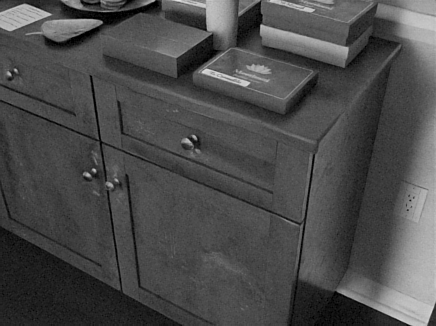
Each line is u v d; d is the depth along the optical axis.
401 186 1.505
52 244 1.730
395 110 1.404
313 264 1.315
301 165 1.036
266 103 1.044
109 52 1.203
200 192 1.229
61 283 1.834
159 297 1.558
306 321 1.464
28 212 1.723
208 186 1.209
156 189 1.320
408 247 1.605
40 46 1.246
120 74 1.152
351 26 1.122
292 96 1.037
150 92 1.128
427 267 1.605
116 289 1.816
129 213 1.418
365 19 1.174
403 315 1.722
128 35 1.270
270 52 1.229
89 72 1.196
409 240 1.590
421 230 1.550
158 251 1.451
